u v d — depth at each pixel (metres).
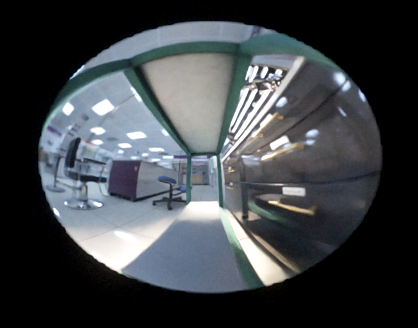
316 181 0.099
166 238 0.120
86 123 1.326
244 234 0.340
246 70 0.099
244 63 0.079
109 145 4.004
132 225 0.320
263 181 0.301
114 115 1.766
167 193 1.914
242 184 0.503
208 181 5.490
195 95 0.212
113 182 0.904
